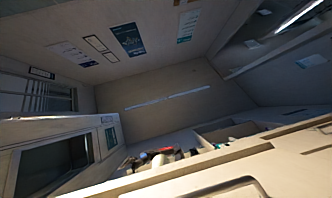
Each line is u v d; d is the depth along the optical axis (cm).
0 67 110.0
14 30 95.4
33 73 137.6
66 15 95.1
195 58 266.1
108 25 115.5
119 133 134.0
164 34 152.8
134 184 17.4
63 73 177.3
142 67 234.7
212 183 13.4
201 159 18.7
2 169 41.0
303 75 122.1
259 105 198.1
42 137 57.5
